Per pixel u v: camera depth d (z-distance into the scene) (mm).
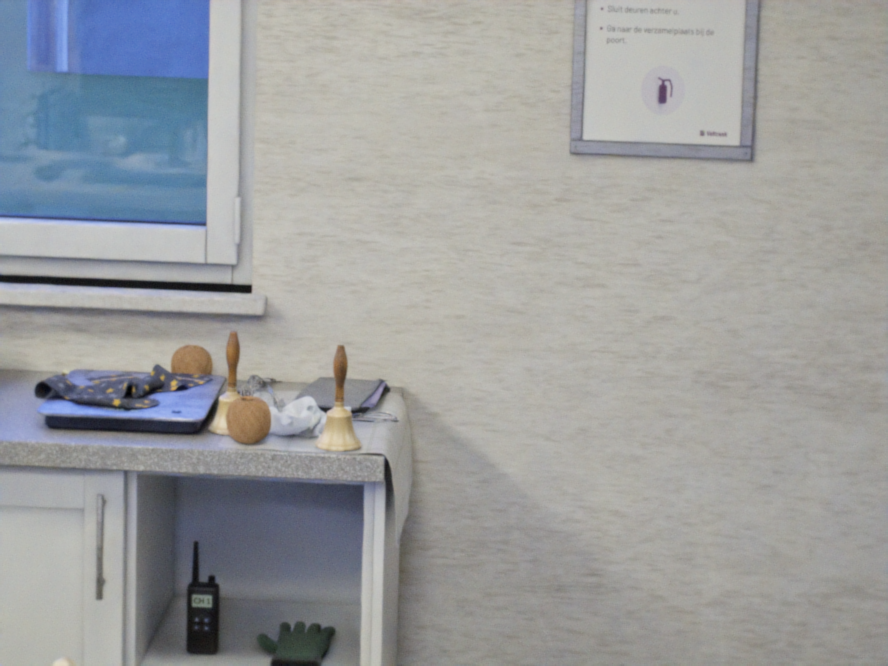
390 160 5058
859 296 5040
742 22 4975
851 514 5100
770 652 5148
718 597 5139
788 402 5077
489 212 5060
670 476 5111
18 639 4699
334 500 5137
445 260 5078
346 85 5043
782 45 4983
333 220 5081
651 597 5147
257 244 5096
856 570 5115
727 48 4984
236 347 4687
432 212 5067
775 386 5074
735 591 5135
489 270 5076
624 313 5072
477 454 5128
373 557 4631
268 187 5079
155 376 4866
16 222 5183
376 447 4611
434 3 5011
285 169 5072
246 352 5127
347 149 5060
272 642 4842
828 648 5140
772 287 5048
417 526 5155
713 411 5088
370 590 4660
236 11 5099
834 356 5059
